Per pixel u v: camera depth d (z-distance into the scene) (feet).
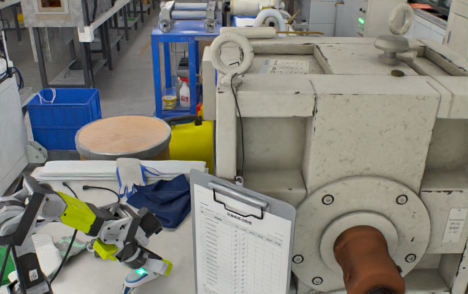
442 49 3.428
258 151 2.951
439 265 3.389
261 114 2.568
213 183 2.717
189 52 11.335
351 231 2.798
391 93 2.526
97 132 6.644
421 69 2.944
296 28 8.057
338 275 3.064
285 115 2.572
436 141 2.930
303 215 2.836
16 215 2.584
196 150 8.916
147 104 13.655
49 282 2.943
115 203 3.242
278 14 5.220
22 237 2.602
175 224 4.358
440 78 2.782
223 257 2.952
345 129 2.614
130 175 5.087
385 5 12.100
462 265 3.092
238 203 2.686
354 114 2.572
